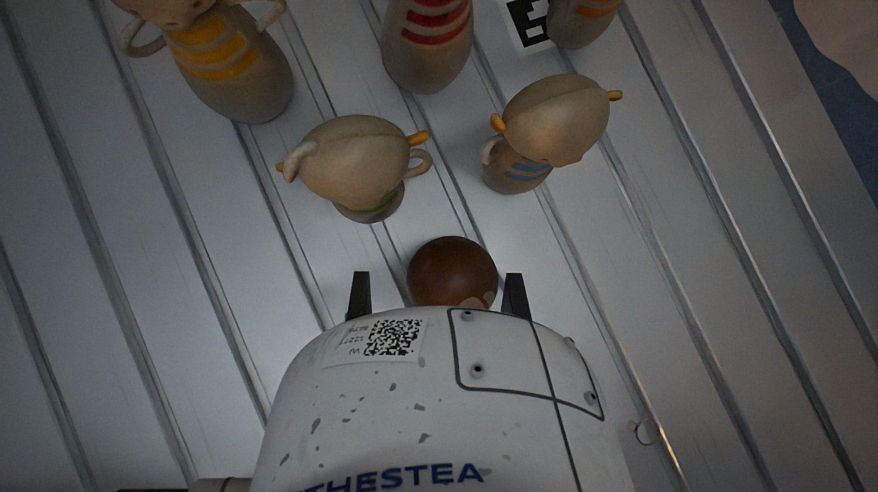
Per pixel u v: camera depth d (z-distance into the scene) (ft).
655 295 1.257
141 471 1.129
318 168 0.779
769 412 1.245
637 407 1.263
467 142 1.265
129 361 1.152
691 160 1.344
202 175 1.209
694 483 1.214
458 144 1.263
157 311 1.169
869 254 1.309
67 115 1.202
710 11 1.352
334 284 1.204
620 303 1.248
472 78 1.284
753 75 1.340
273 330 1.182
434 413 0.290
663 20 1.339
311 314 1.193
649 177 1.289
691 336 1.257
